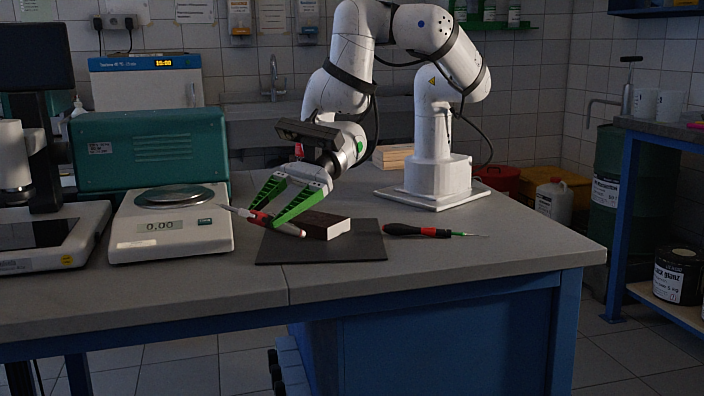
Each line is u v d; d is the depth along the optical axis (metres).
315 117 1.006
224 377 2.139
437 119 1.207
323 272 0.883
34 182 1.061
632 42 3.109
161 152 1.214
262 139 2.887
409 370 0.975
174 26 3.040
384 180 1.433
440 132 1.216
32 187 0.945
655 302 2.290
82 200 1.200
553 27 3.584
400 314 0.941
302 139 0.941
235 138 2.851
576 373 2.117
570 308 1.007
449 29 0.997
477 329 0.988
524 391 1.051
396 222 1.111
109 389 2.080
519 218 1.119
